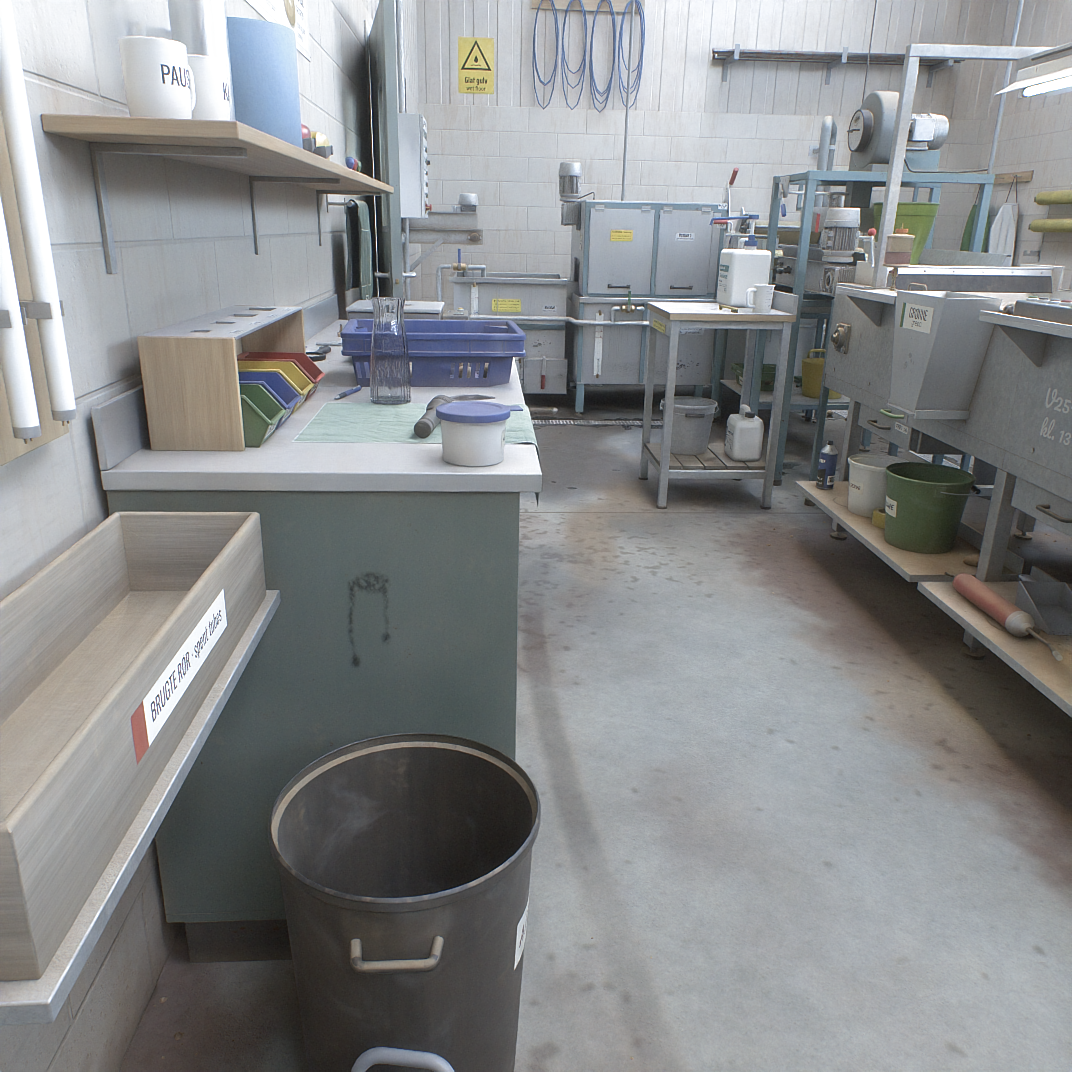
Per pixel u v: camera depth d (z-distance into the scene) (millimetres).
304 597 1350
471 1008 1156
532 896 1734
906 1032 1464
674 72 7580
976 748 2274
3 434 974
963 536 3033
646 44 7497
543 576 3316
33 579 1008
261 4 2222
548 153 7727
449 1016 1139
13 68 917
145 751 836
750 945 1630
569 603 3083
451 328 2172
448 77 7493
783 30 7527
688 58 7551
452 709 1429
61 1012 1181
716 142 7781
